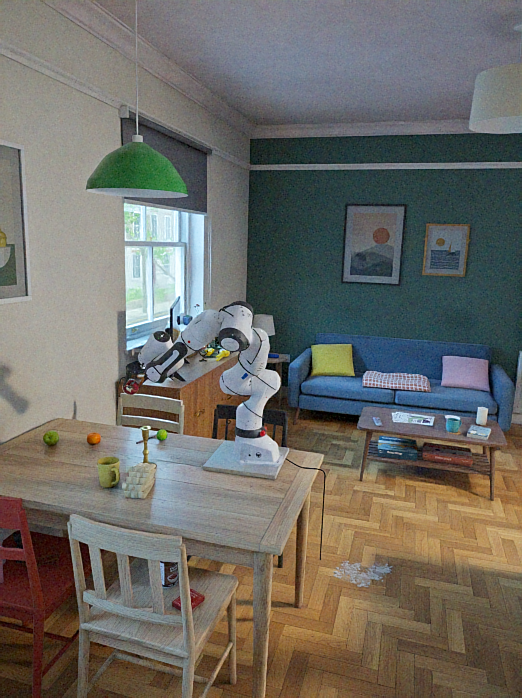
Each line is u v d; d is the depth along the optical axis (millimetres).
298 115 4909
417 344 5220
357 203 5344
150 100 3490
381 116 4850
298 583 2474
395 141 5145
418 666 2173
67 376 2877
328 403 4869
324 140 5327
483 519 3377
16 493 1952
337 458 4275
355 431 4911
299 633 2337
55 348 2760
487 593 2650
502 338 5185
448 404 4551
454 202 5093
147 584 1922
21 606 1791
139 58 3272
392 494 3681
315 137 5346
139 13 2803
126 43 3099
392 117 4874
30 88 2435
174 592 1883
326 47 3202
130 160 1859
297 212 5527
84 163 2868
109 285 3201
